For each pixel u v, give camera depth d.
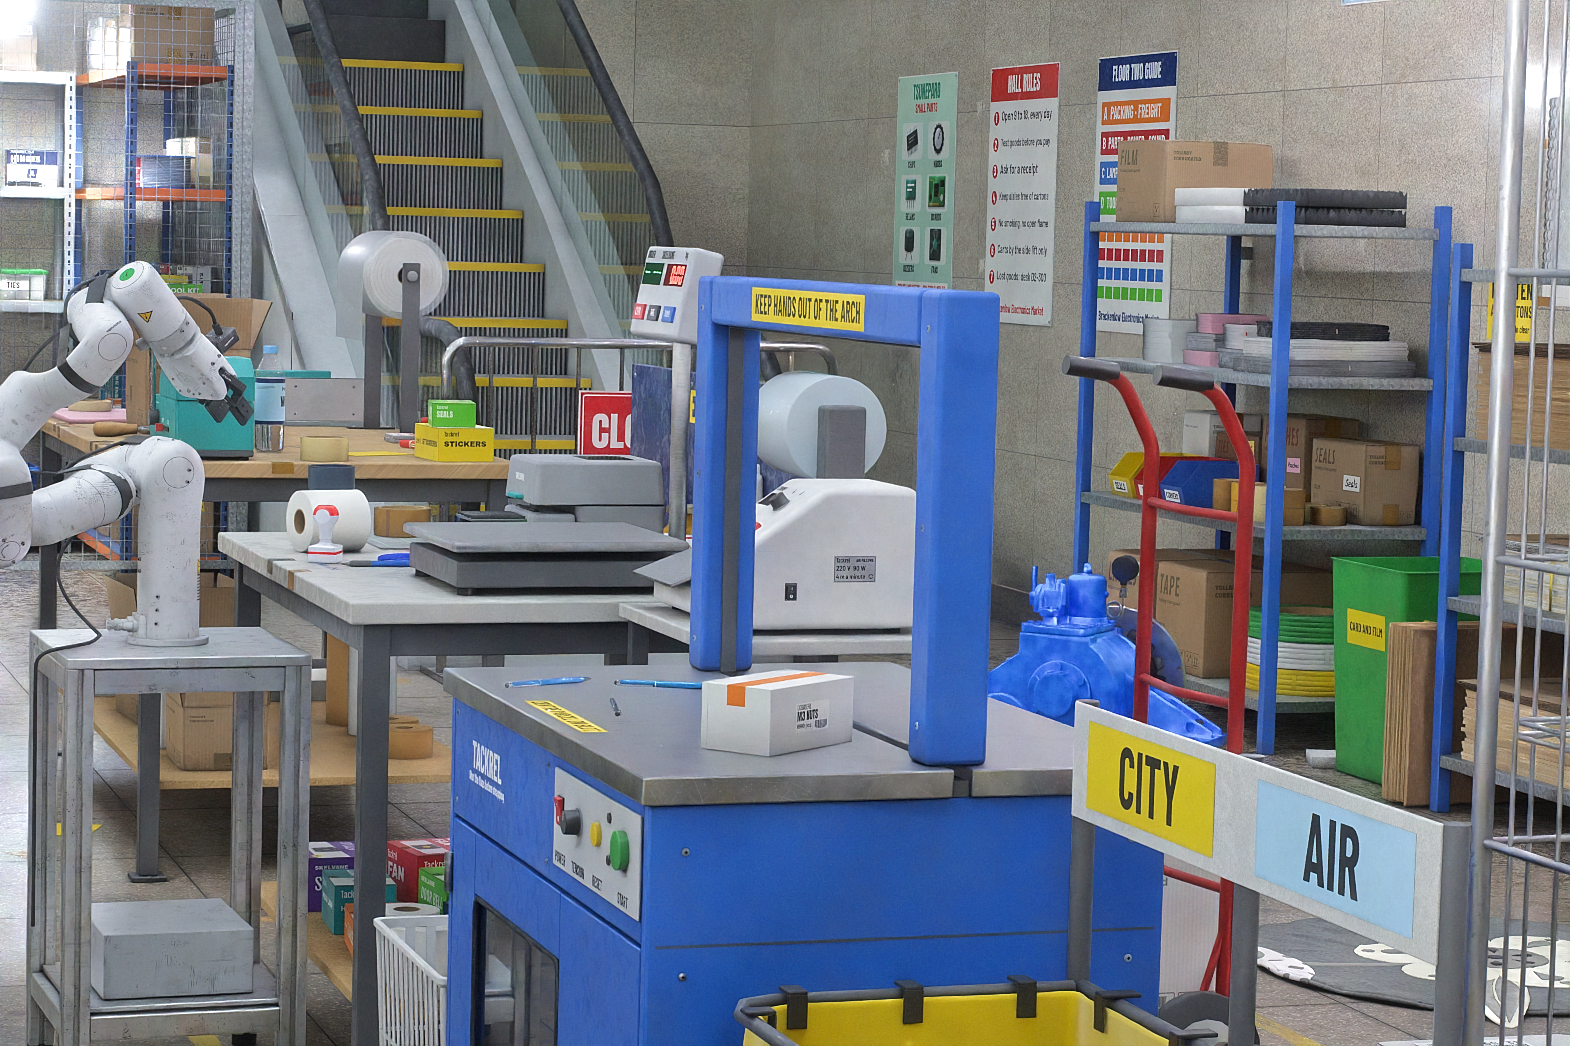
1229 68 10.722
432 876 5.733
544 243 13.247
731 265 15.213
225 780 7.164
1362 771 8.916
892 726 4.004
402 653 5.038
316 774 7.259
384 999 4.924
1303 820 3.161
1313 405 10.196
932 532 3.682
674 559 5.000
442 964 5.169
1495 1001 6.202
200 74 12.803
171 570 5.389
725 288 4.356
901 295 3.768
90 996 5.356
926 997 3.604
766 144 14.976
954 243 12.898
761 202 15.040
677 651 5.170
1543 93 3.594
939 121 13.025
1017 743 3.895
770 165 14.925
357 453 7.426
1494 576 3.680
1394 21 9.736
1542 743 3.629
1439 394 9.383
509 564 5.115
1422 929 2.955
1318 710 9.352
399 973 5.170
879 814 3.675
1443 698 8.402
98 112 14.300
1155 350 10.208
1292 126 10.323
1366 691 8.879
